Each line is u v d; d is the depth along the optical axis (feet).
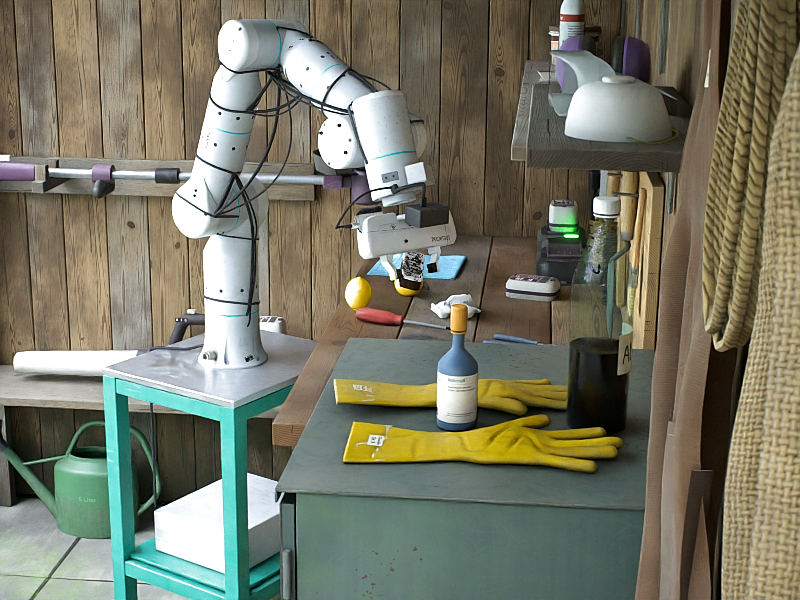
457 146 11.832
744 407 2.374
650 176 7.120
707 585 3.347
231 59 9.025
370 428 5.570
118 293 12.535
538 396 5.973
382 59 11.706
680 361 3.853
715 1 3.443
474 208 11.959
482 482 5.143
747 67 2.570
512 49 11.562
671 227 6.471
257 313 10.096
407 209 7.927
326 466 5.284
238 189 9.772
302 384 7.950
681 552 3.346
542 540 5.021
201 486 12.957
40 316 12.681
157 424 12.838
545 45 11.523
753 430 2.368
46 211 12.403
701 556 3.346
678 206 3.948
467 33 11.568
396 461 5.310
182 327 11.977
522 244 11.605
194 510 10.387
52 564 11.780
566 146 4.576
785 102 2.068
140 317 12.573
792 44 2.545
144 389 9.803
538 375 6.402
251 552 10.141
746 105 2.569
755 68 2.567
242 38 8.920
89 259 12.479
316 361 8.380
